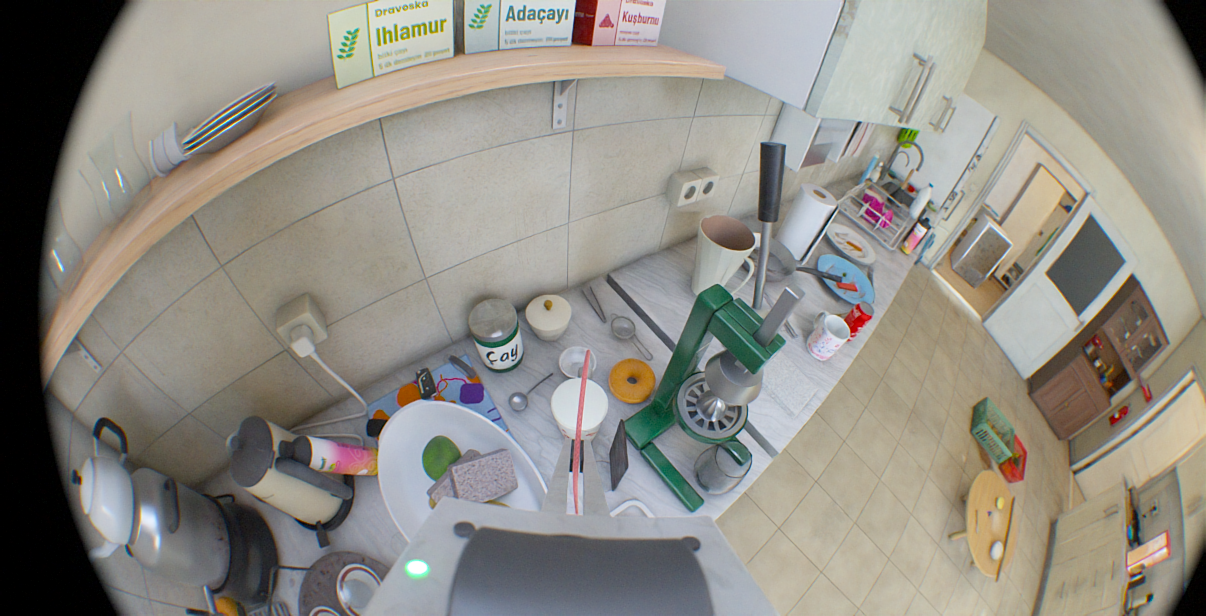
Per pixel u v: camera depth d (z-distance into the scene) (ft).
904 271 4.034
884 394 6.315
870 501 4.743
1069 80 2.330
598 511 0.413
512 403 2.041
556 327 2.244
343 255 1.264
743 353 1.226
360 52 0.551
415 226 1.484
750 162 3.163
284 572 0.906
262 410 1.239
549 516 0.292
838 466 5.142
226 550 0.571
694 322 1.398
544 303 2.235
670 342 2.623
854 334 2.801
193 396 0.754
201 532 0.448
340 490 1.156
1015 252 10.830
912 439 5.663
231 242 0.739
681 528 0.299
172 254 0.472
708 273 2.653
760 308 1.321
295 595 0.851
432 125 1.201
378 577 1.134
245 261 0.840
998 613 2.817
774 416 2.312
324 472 1.240
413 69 0.672
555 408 1.634
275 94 0.473
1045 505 4.493
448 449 1.552
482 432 1.808
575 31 1.000
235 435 0.780
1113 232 3.483
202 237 0.595
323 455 1.133
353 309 1.480
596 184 2.148
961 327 8.637
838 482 4.946
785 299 1.045
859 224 4.483
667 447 2.058
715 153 2.710
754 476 2.007
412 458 1.648
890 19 0.896
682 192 2.562
